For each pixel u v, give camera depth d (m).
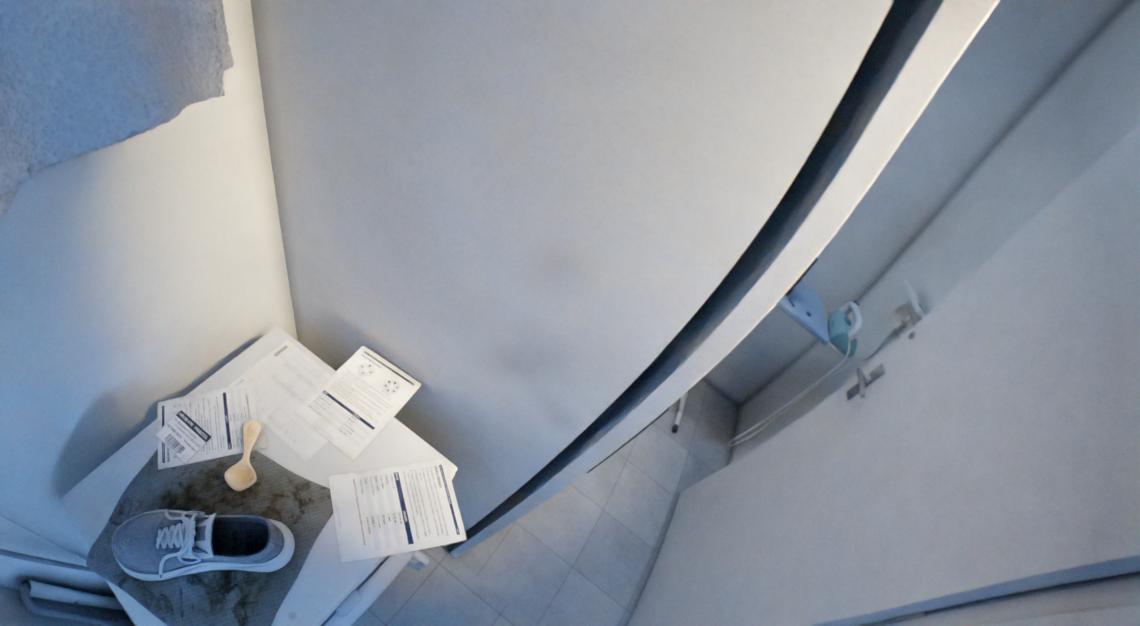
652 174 0.276
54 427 0.651
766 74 0.150
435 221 0.513
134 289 0.633
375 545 0.615
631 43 0.216
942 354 0.308
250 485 0.652
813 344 1.148
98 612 1.067
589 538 1.355
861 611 0.311
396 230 0.579
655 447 1.556
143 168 0.514
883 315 0.698
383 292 0.703
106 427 0.759
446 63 0.348
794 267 0.212
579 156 0.319
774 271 0.230
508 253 0.460
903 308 0.593
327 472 0.692
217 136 0.571
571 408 0.533
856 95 0.120
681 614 0.894
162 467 0.695
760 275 0.245
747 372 1.522
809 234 0.188
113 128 0.196
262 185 0.705
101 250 0.543
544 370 0.532
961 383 0.245
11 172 0.173
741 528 0.870
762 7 0.121
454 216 0.484
